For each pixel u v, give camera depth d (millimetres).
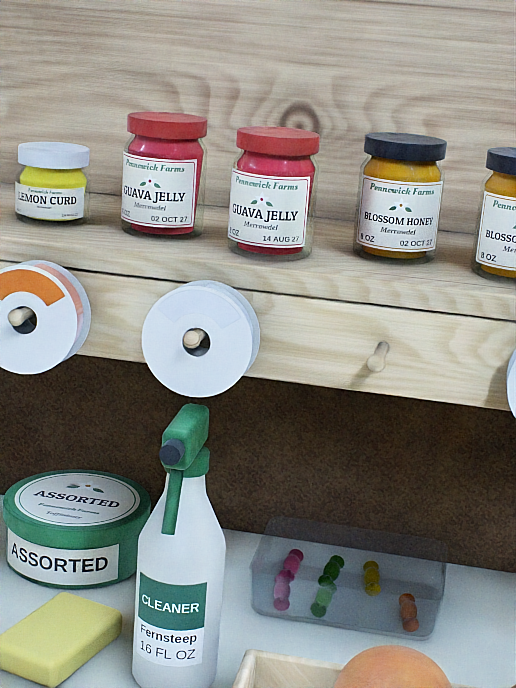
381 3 1049
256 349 922
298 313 923
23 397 1227
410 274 927
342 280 909
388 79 1065
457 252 1014
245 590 1109
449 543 1182
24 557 1091
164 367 903
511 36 1036
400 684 815
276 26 1071
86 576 1084
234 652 1009
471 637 1059
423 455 1162
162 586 911
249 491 1208
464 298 895
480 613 1100
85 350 966
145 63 1103
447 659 1022
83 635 970
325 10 1059
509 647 1048
